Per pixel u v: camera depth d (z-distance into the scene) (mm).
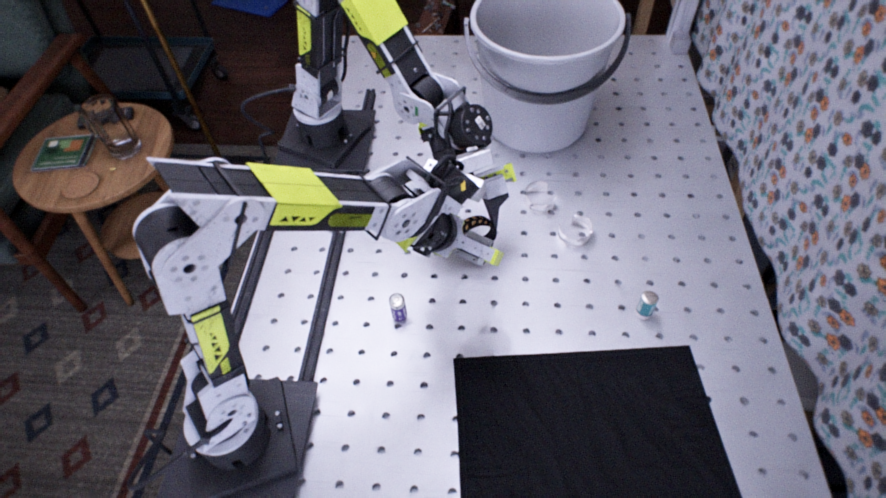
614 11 1064
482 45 1044
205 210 488
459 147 898
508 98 1078
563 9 1161
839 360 803
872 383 702
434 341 927
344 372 902
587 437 821
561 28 1190
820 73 842
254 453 772
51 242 1739
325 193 588
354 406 867
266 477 770
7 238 1664
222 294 567
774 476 778
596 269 998
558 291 974
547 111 1075
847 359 786
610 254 1016
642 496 770
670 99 1262
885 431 690
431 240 724
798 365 1458
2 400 1709
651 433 820
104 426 1645
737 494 766
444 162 696
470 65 1373
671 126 1209
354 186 643
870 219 717
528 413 847
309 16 895
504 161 1170
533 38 1218
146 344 1802
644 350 899
